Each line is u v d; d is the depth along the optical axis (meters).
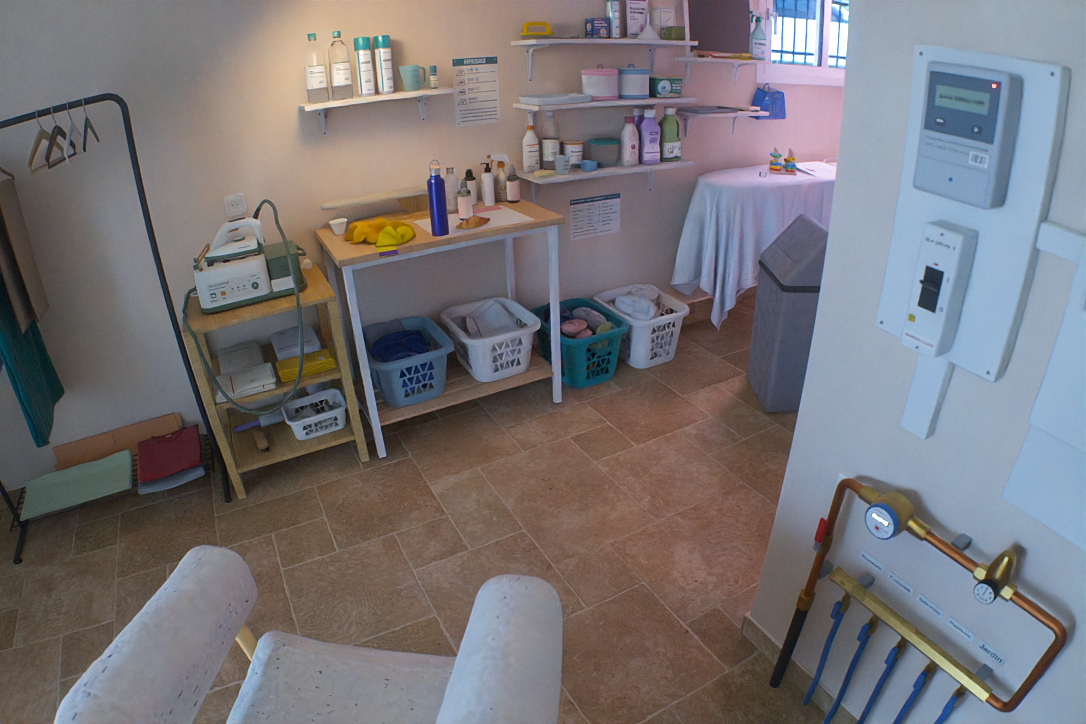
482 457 2.536
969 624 1.016
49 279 1.990
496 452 2.564
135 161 1.790
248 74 2.078
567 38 2.418
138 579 1.897
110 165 1.955
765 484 2.311
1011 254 0.779
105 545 2.035
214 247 2.062
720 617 1.770
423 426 2.747
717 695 1.531
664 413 2.780
